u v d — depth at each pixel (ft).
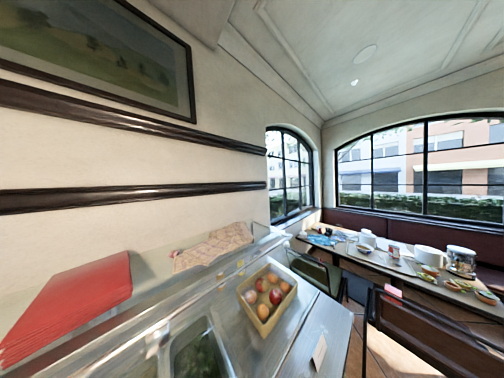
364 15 2.421
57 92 1.310
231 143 2.677
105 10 1.518
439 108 4.208
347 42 2.893
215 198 2.574
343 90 4.464
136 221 1.733
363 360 2.266
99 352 1.363
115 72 1.574
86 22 1.419
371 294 2.937
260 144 3.565
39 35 1.221
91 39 1.443
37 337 0.677
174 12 1.957
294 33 2.683
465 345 1.446
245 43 2.810
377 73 3.780
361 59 3.310
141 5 1.779
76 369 1.241
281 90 4.199
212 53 2.541
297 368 1.204
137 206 1.740
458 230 3.991
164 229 1.959
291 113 4.851
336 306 1.777
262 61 3.243
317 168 7.020
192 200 2.255
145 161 1.802
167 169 1.990
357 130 5.967
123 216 1.645
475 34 2.808
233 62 2.910
